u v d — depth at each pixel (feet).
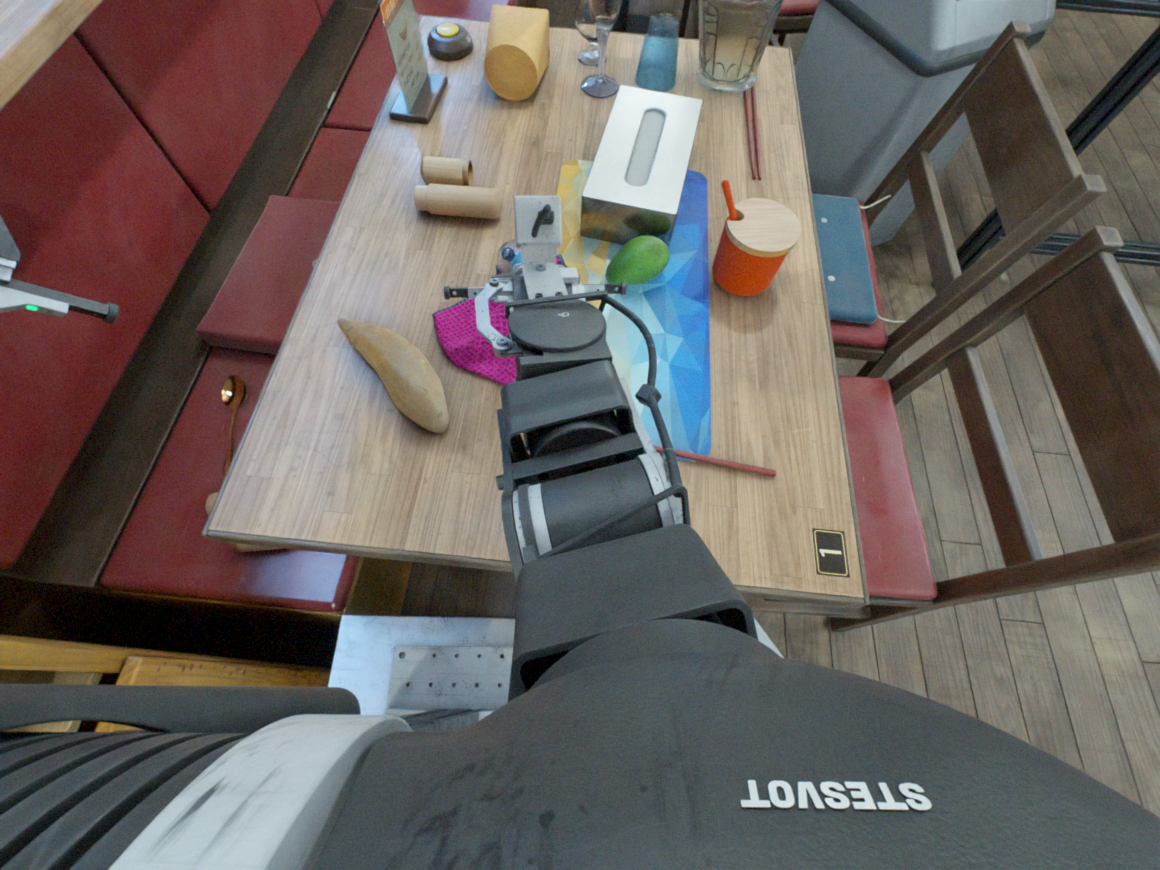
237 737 0.241
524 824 0.181
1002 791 0.199
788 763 0.210
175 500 2.768
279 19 3.769
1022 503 2.362
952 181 6.171
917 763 0.212
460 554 1.812
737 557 1.836
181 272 3.268
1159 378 1.881
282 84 3.874
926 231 3.236
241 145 3.514
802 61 4.540
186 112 3.041
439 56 3.049
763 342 2.246
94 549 2.657
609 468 0.871
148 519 2.720
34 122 2.255
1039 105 2.582
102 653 1.526
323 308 2.254
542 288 1.247
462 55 3.061
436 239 2.448
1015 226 2.601
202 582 2.591
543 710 0.251
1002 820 0.187
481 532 1.848
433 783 0.200
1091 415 2.091
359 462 1.949
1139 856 0.175
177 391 3.067
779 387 2.149
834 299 3.323
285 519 1.847
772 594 1.789
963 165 6.303
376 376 2.114
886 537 2.746
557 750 0.214
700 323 2.271
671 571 0.454
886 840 0.178
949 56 3.632
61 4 1.966
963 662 3.853
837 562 1.837
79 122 2.443
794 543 1.864
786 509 1.919
